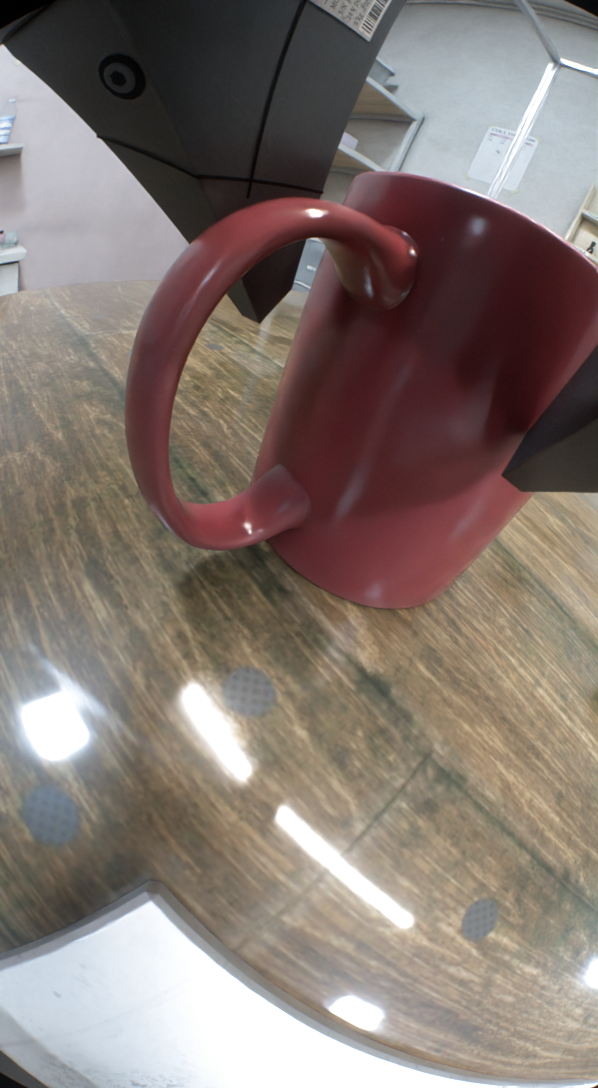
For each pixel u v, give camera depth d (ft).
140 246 3.980
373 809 0.214
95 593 0.254
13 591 0.226
